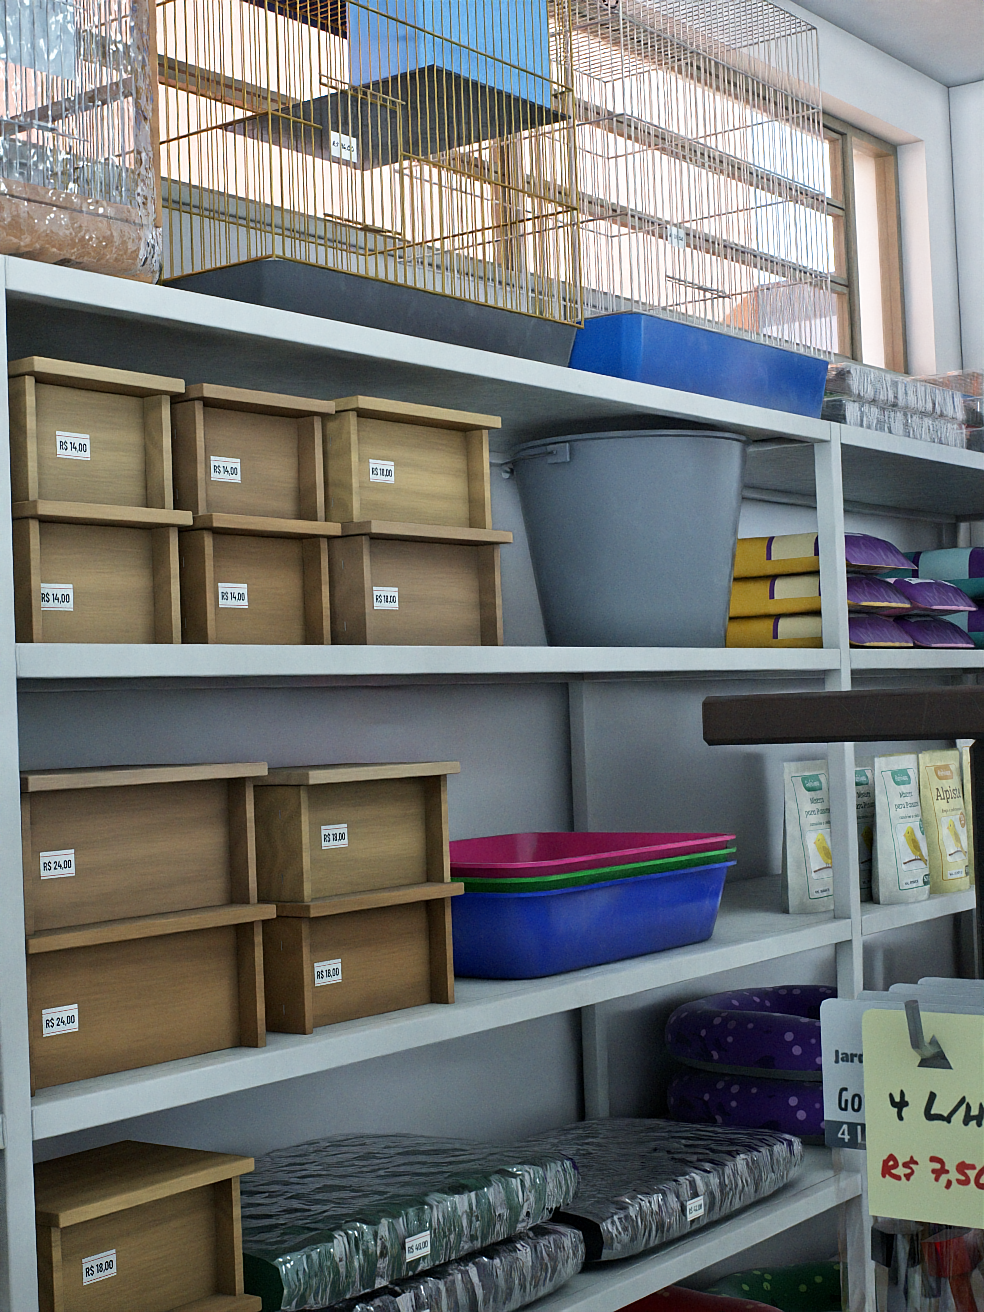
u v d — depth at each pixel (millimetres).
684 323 2245
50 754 1982
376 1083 2353
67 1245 1500
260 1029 1642
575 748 2680
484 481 1936
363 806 1798
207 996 1624
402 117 2093
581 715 2674
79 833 1532
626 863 2097
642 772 2848
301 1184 1888
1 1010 1396
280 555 1722
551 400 2133
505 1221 1891
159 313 1552
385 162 2262
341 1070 2305
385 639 1827
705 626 2321
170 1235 1586
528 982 1977
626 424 2335
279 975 1715
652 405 2124
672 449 2272
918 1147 569
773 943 2277
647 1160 2243
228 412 1689
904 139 3724
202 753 2151
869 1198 578
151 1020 1574
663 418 2298
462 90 1966
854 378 2620
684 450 2277
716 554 2322
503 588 2602
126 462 1592
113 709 2052
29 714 1963
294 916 1699
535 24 2106
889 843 2593
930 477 3018
